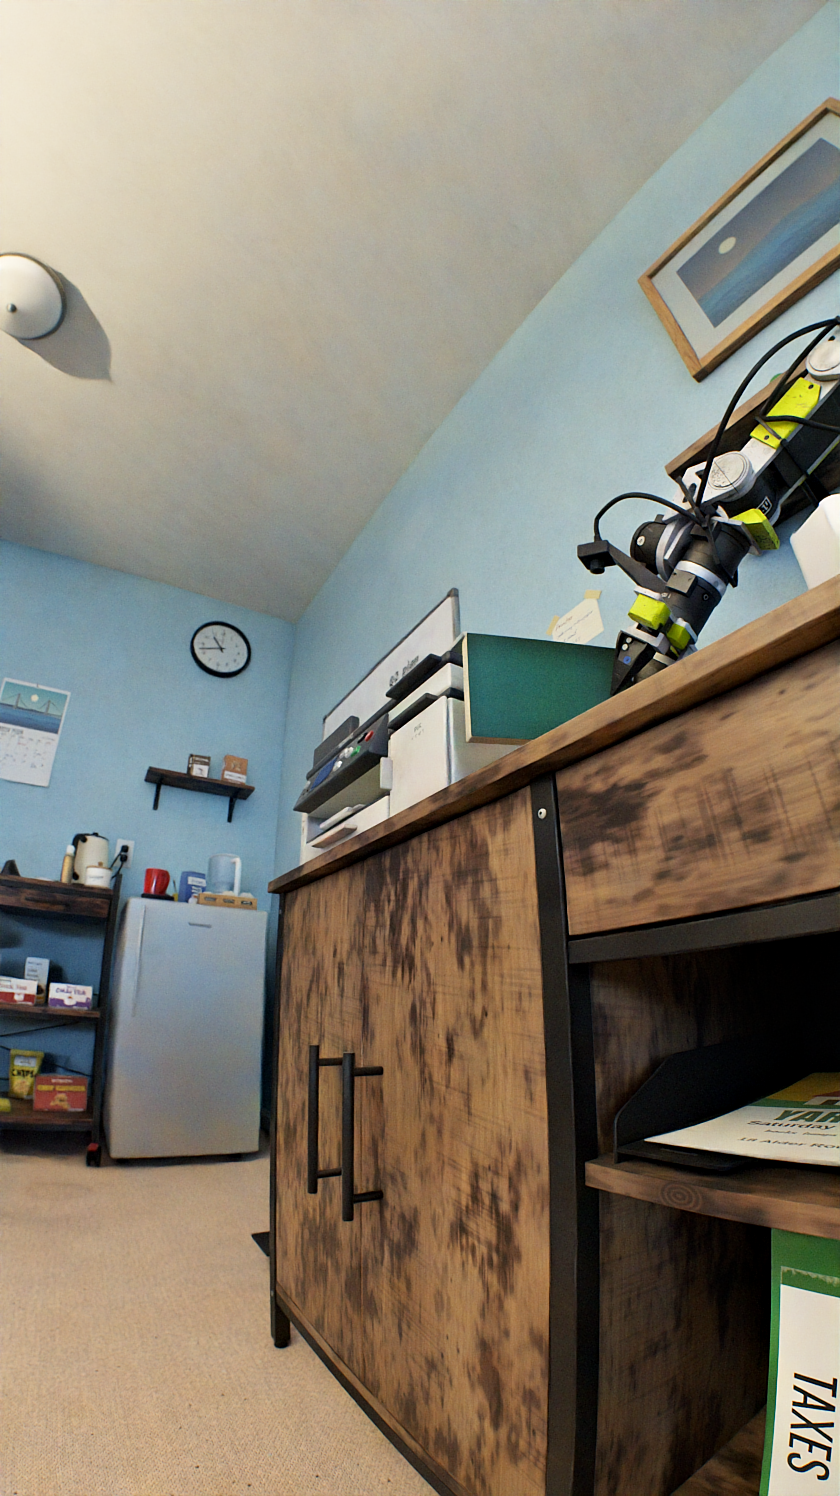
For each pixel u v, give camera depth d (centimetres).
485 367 162.5
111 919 166.6
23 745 203.8
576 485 114.6
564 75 82.6
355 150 101.1
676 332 90.2
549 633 114.8
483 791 46.5
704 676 29.5
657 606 46.8
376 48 78.4
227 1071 165.0
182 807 234.4
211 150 97.6
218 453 191.8
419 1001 51.5
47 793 204.9
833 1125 28.0
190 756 233.8
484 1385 33.1
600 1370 28.7
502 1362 32.4
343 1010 64.7
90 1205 110.8
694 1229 37.0
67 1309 66.5
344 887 70.4
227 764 242.8
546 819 41.4
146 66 76.0
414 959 53.6
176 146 95.3
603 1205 33.1
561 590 113.9
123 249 118.4
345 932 67.9
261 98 87.3
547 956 38.6
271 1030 217.4
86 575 238.2
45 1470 34.2
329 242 123.9
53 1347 56.1
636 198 107.4
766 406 44.0
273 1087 80.1
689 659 30.4
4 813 193.5
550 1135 34.7
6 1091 165.3
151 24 67.4
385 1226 48.8
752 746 28.4
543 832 41.4
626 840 34.9
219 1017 169.2
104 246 116.5
